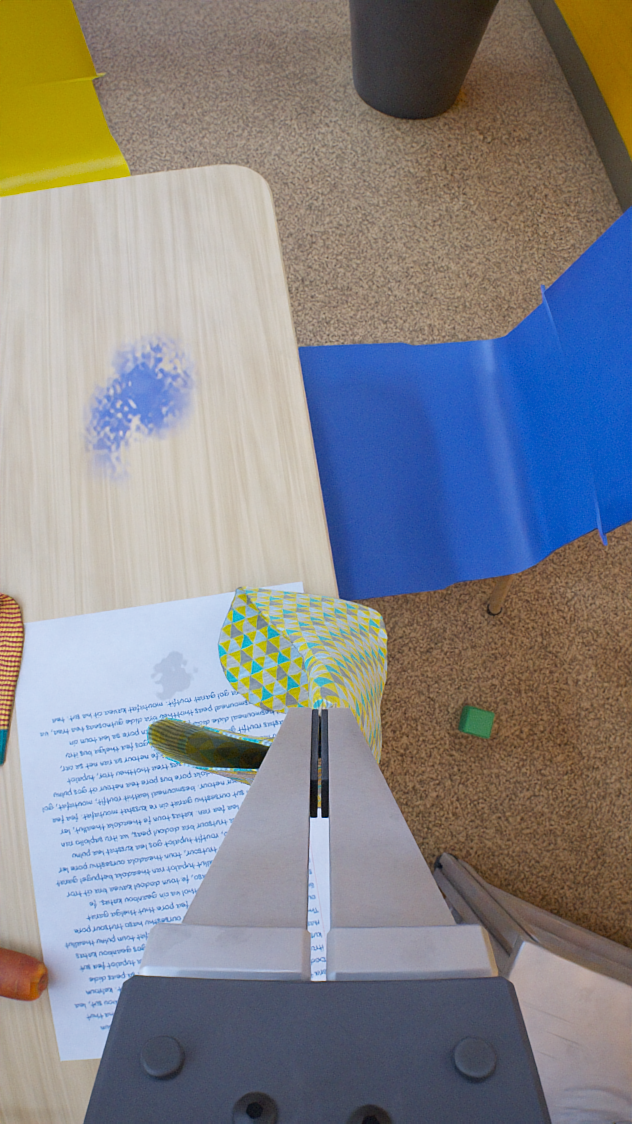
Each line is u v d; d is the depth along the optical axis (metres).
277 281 0.490
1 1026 0.360
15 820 0.391
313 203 1.124
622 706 0.941
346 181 1.140
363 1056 0.078
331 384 0.695
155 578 0.432
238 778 0.221
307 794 0.147
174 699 0.414
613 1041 0.517
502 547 0.663
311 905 0.388
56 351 0.468
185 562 0.436
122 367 0.467
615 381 0.533
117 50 1.204
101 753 0.404
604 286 0.529
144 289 0.484
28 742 0.403
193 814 0.398
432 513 0.674
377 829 0.136
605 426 0.550
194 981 0.089
